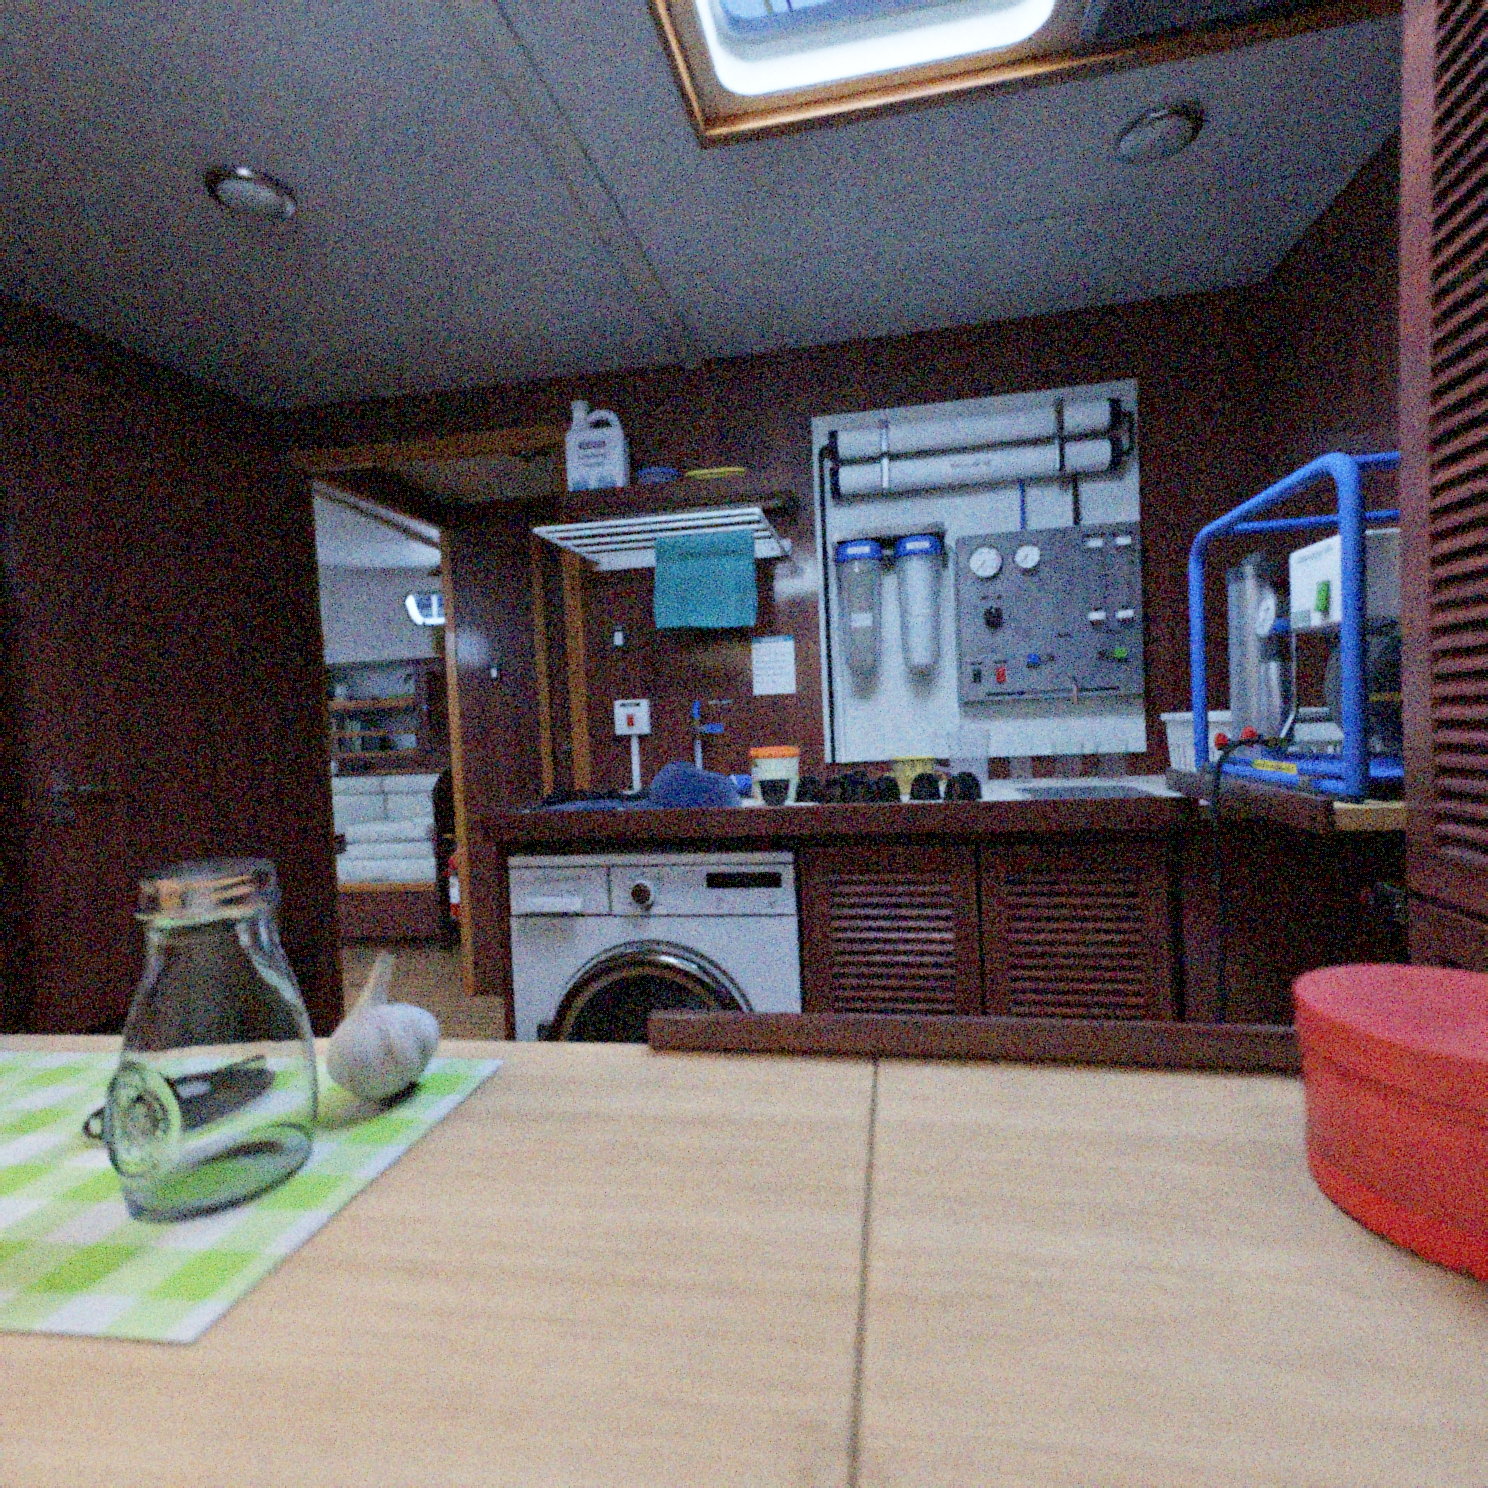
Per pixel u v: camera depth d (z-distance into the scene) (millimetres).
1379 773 904
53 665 1592
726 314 1858
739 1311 267
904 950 1476
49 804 1574
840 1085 423
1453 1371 237
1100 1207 314
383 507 2854
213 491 1972
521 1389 241
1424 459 773
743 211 1481
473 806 3246
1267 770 1081
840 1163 350
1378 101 1310
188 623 1886
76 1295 294
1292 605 1007
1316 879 1352
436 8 1032
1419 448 780
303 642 2239
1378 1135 291
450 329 1875
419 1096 432
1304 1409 225
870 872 1489
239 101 1176
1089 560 1865
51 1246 323
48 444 1605
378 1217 329
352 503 3175
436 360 2030
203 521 1940
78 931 1619
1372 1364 240
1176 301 1884
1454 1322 255
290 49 1088
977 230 1582
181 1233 325
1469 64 780
